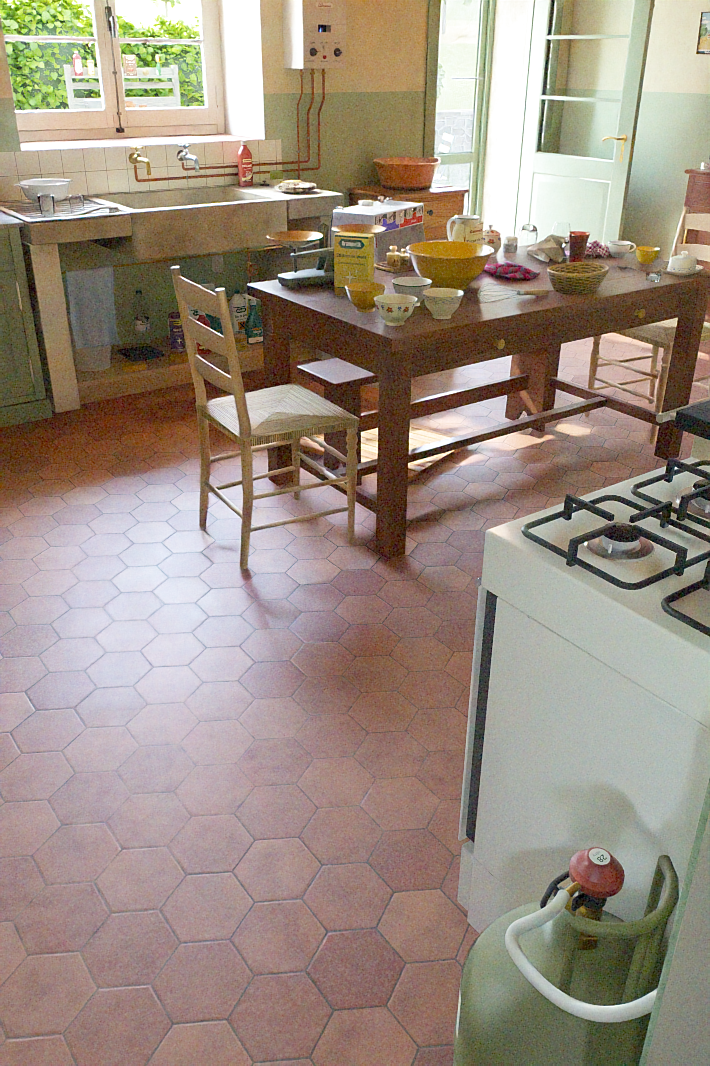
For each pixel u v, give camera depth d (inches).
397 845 75.22
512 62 236.65
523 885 59.93
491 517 129.02
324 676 95.64
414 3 200.31
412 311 106.97
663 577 47.65
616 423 162.64
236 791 80.60
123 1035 60.53
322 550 120.04
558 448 152.03
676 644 43.74
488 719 58.16
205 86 197.47
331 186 205.70
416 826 77.09
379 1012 62.09
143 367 174.59
